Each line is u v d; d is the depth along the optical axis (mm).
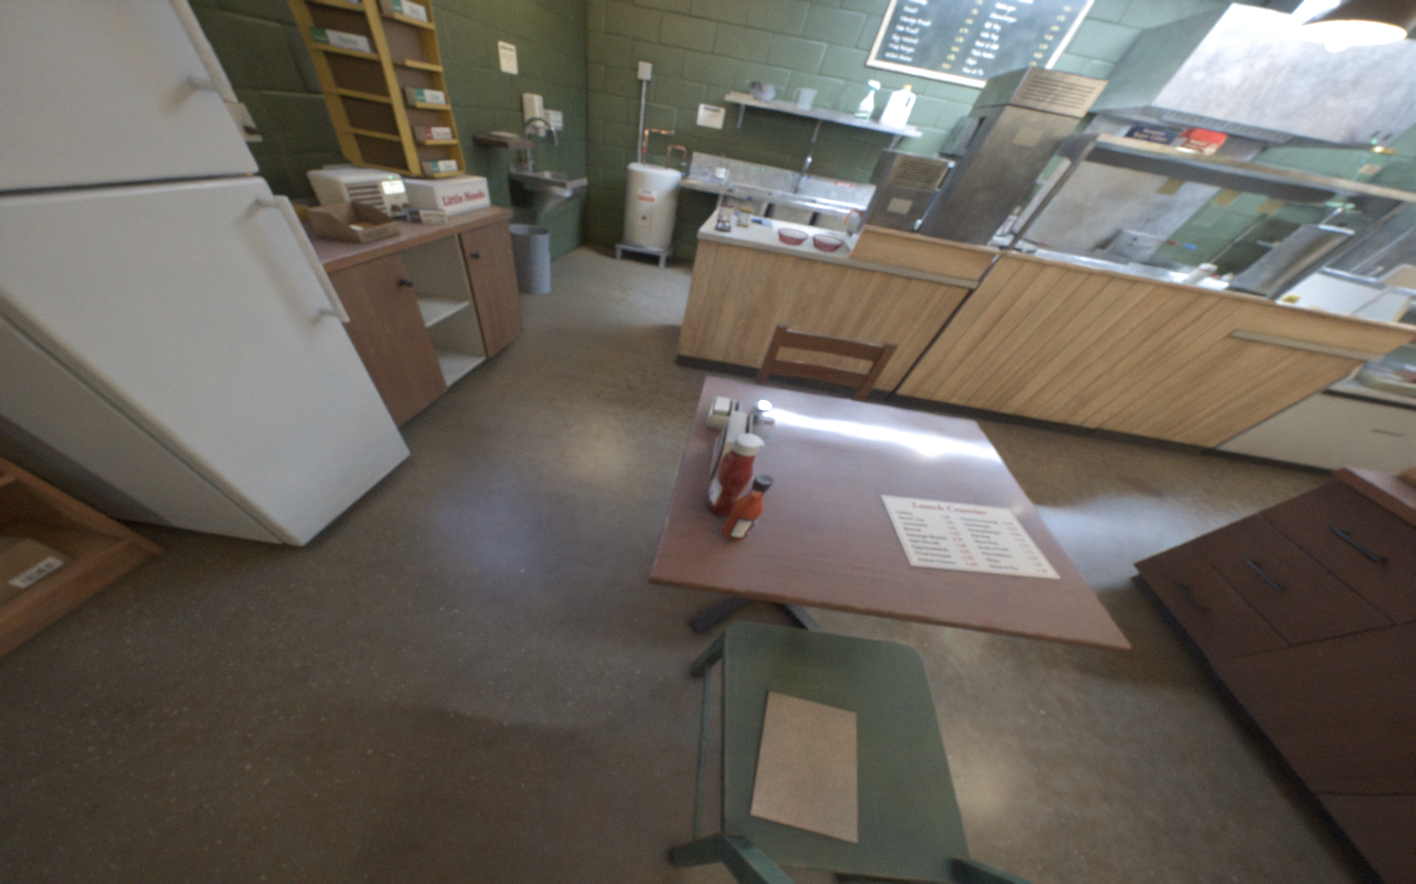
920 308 2210
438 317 1788
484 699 1078
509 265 2153
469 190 1797
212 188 829
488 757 987
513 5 2443
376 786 919
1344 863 1078
